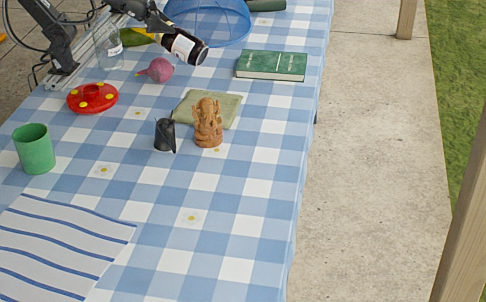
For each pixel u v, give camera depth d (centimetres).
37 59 334.1
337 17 372.0
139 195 129.0
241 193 129.0
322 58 180.0
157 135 140.7
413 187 242.0
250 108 155.8
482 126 114.4
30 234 119.9
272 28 193.5
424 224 224.9
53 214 124.5
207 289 108.1
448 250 134.2
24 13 384.1
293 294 199.4
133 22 198.8
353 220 227.2
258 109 155.4
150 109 156.2
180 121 150.0
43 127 134.9
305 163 141.6
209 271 111.5
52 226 121.7
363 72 316.9
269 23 196.5
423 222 225.8
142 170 135.9
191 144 143.6
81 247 116.8
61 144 144.4
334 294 199.2
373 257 212.0
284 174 134.0
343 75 314.7
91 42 181.0
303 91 162.2
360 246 216.4
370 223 225.8
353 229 223.4
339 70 319.0
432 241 217.8
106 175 134.7
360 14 375.0
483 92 304.6
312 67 172.6
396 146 264.2
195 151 141.3
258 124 149.9
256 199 127.4
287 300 197.5
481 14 379.1
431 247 215.5
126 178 133.7
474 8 386.5
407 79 310.4
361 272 206.6
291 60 170.9
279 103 157.5
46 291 108.2
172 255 114.9
